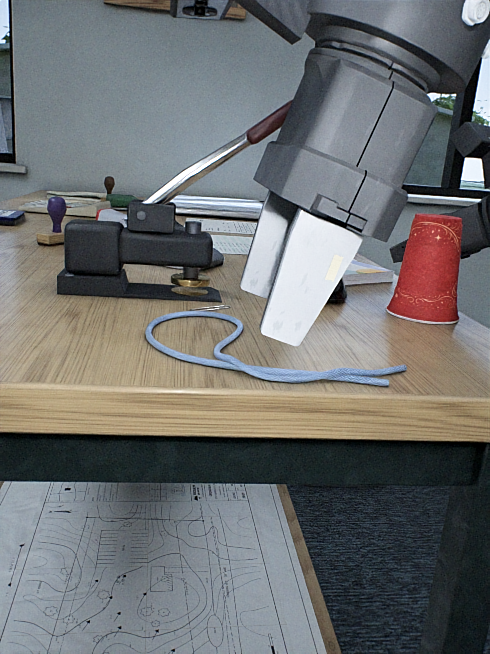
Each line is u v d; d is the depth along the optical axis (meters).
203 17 0.324
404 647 1.375
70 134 1.859
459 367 0.501
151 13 1.788
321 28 0.285
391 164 0.265
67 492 1.295
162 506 1.273
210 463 0.494
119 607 0.986
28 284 0.663
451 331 0.612
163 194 0.634
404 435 0.439
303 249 0.272
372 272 0.817
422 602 1.522
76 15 1.768
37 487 1.306
